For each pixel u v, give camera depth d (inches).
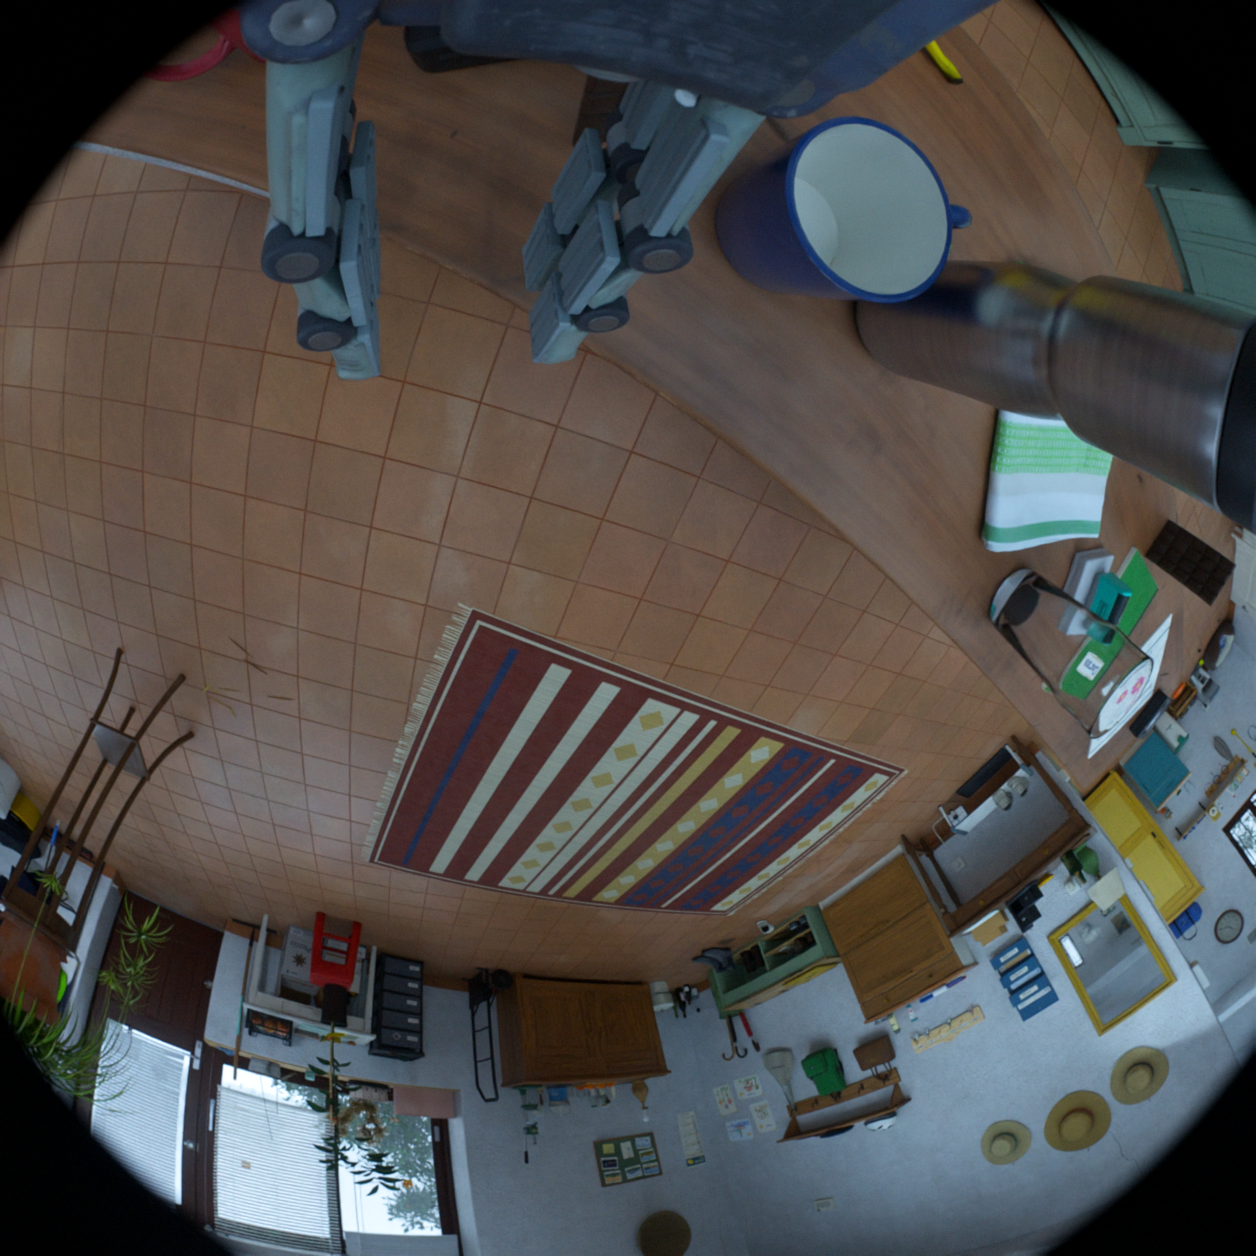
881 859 121.67
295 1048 78.16
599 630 60.72
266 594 48.92
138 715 53.25
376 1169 52.85
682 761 77.40
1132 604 18.17
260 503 43.09
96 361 27.36
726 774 81.63
